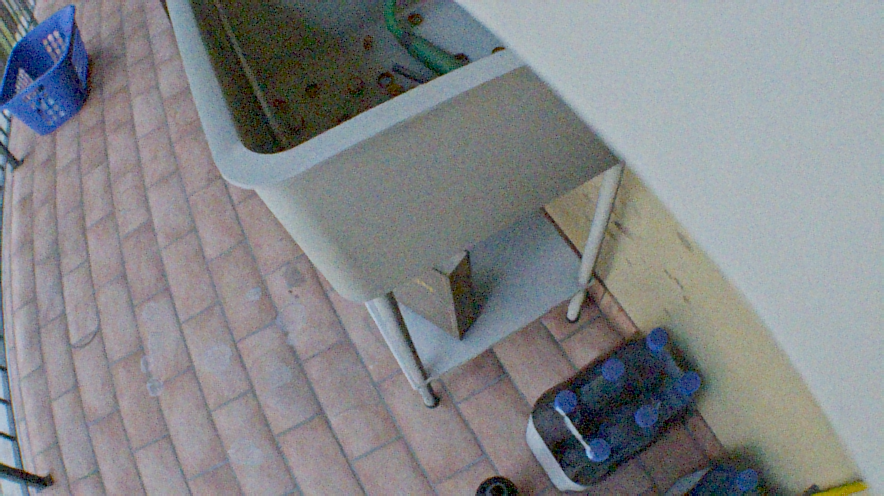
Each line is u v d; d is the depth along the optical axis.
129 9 2.091
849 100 0.054
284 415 1.108
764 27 0.063
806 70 0.059
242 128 0.389
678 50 0.083
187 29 0.449
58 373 1.195
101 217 1.446
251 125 0.481
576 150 0.551
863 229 0.061
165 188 1.466
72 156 1.612
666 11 0.080
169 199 1.442
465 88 0.363
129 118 1.658
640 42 0.092
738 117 0.078
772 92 0.068
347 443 1.068
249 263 1.307
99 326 1.258
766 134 0.074
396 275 0.565
